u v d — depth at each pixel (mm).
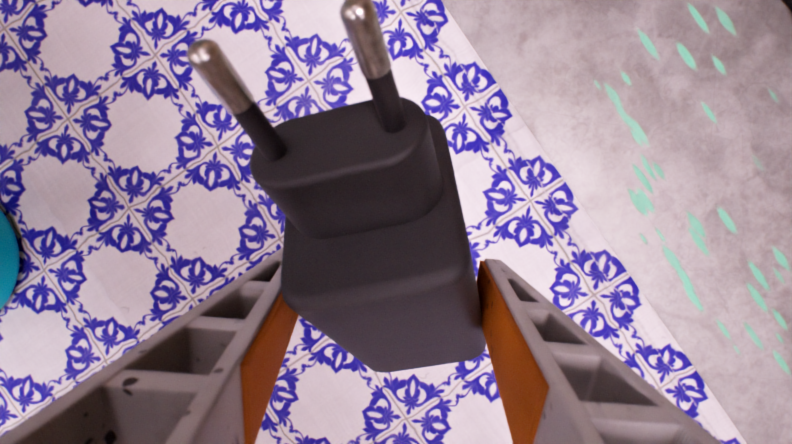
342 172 58
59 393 193
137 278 190
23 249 192
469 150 182
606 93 180
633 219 181
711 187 179
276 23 184
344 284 67
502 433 185
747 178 178
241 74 186
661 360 181
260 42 185
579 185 181
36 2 189
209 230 188
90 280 191
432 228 68
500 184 182
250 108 54
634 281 182
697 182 179
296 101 185
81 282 191
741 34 177
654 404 54
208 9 185
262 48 185
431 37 181
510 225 182
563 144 181
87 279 191
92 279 191
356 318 72
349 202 64
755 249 179
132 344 191
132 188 189
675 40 178
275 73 185
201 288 189
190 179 188
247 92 53
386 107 55
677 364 181
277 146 60
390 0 182
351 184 60
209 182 187
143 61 187
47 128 190
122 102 188
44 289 192
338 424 188
